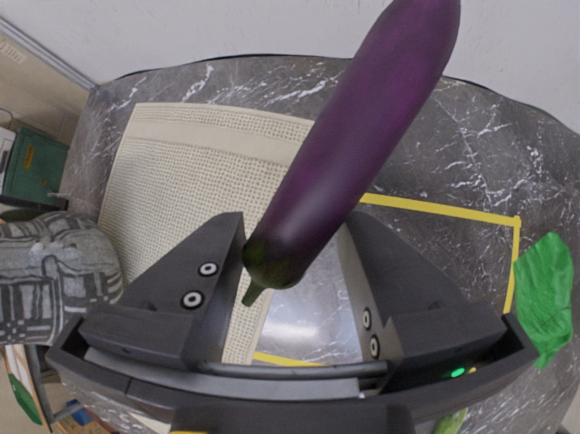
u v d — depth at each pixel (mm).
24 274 164
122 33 294
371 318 68
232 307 93
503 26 172
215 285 74
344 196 97
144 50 353
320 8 255
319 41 325
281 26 303
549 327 214
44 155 932
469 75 302
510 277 267
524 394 218
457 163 305
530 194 274
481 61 258
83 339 53
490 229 284
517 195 280
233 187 349
